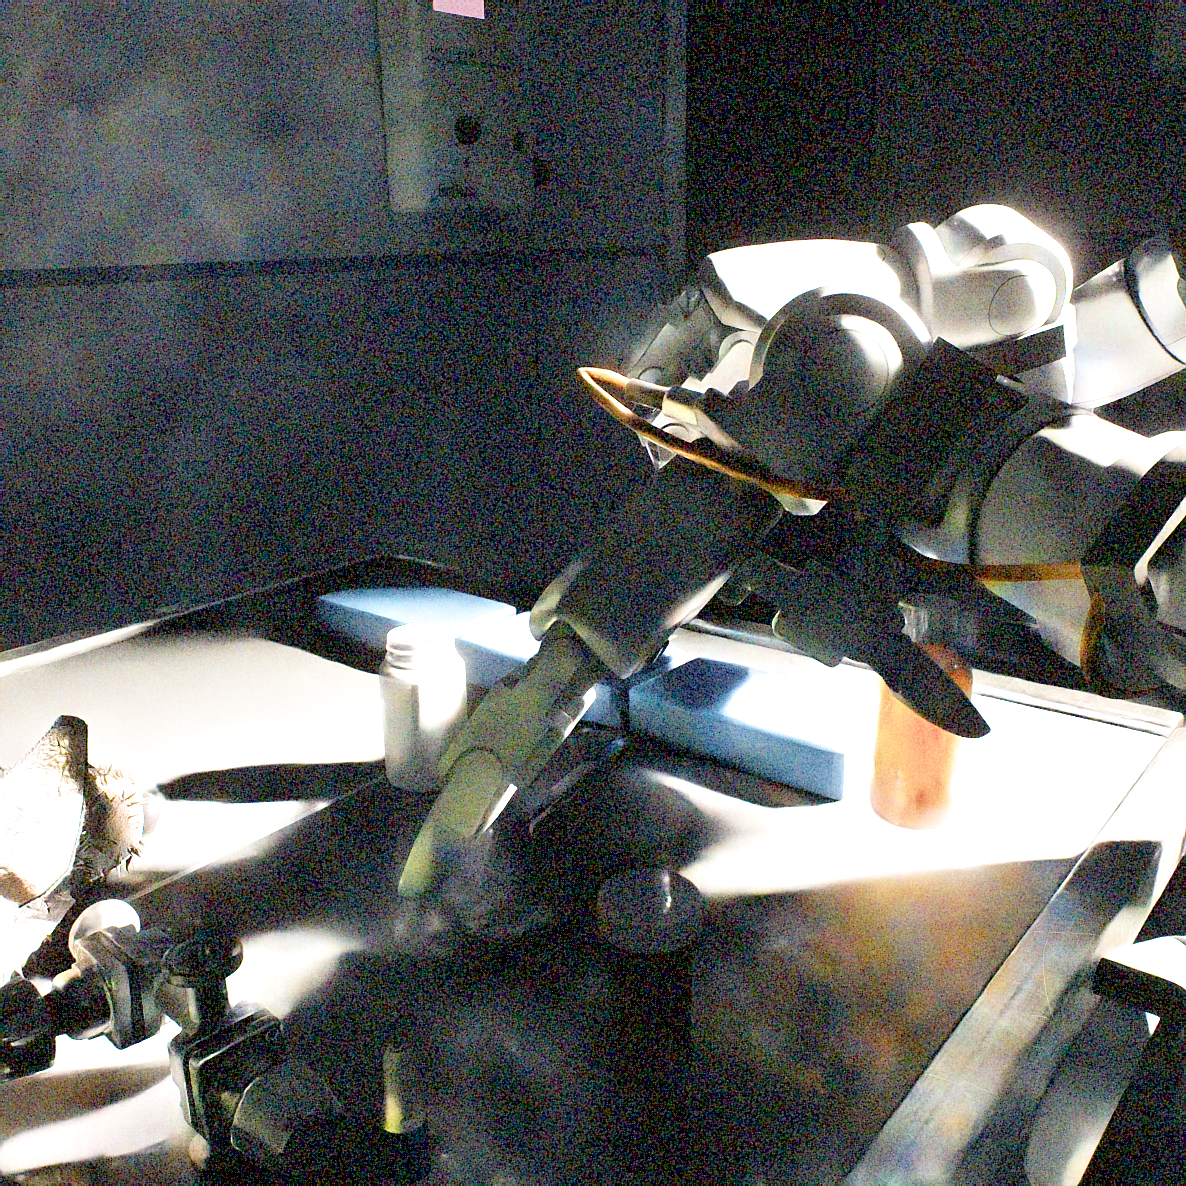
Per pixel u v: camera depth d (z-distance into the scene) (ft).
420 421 5.350
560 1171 1.274
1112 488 0.986
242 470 4.639
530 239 5.727
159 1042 1.490
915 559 1.143
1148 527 0.918
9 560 3.966
